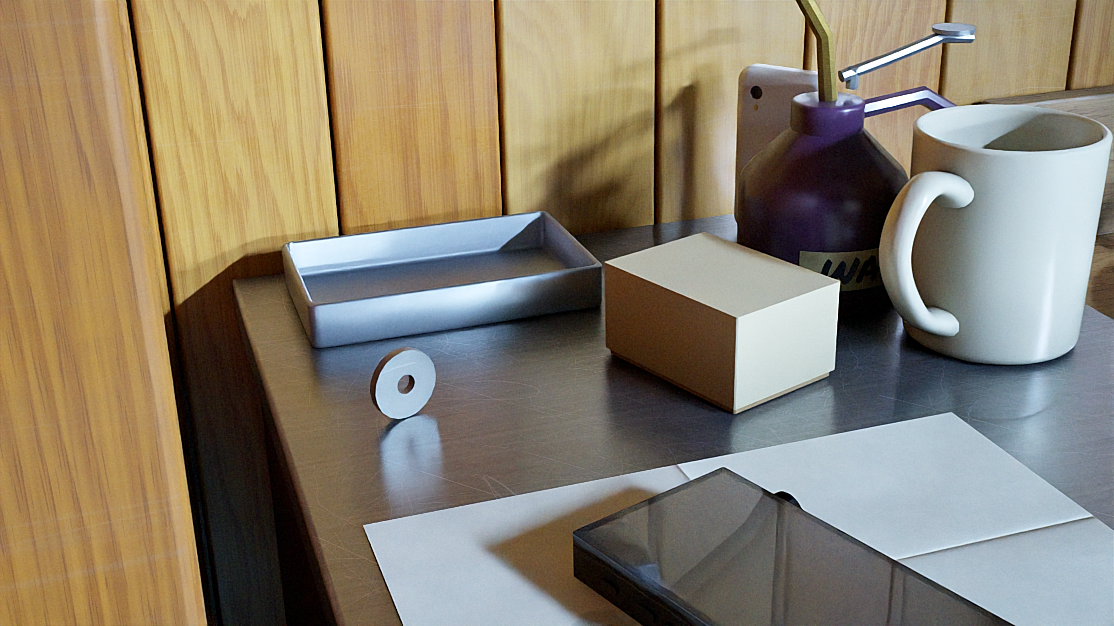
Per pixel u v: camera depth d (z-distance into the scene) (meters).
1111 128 0.823
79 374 0.162
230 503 0.750
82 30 0.149
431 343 0.620
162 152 0.670
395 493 0.497
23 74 0.148
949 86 0.802
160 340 0.165
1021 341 0.577
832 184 0.615
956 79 0.802
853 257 0.623
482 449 0.526
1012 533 0.463
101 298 0.160
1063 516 0.473
